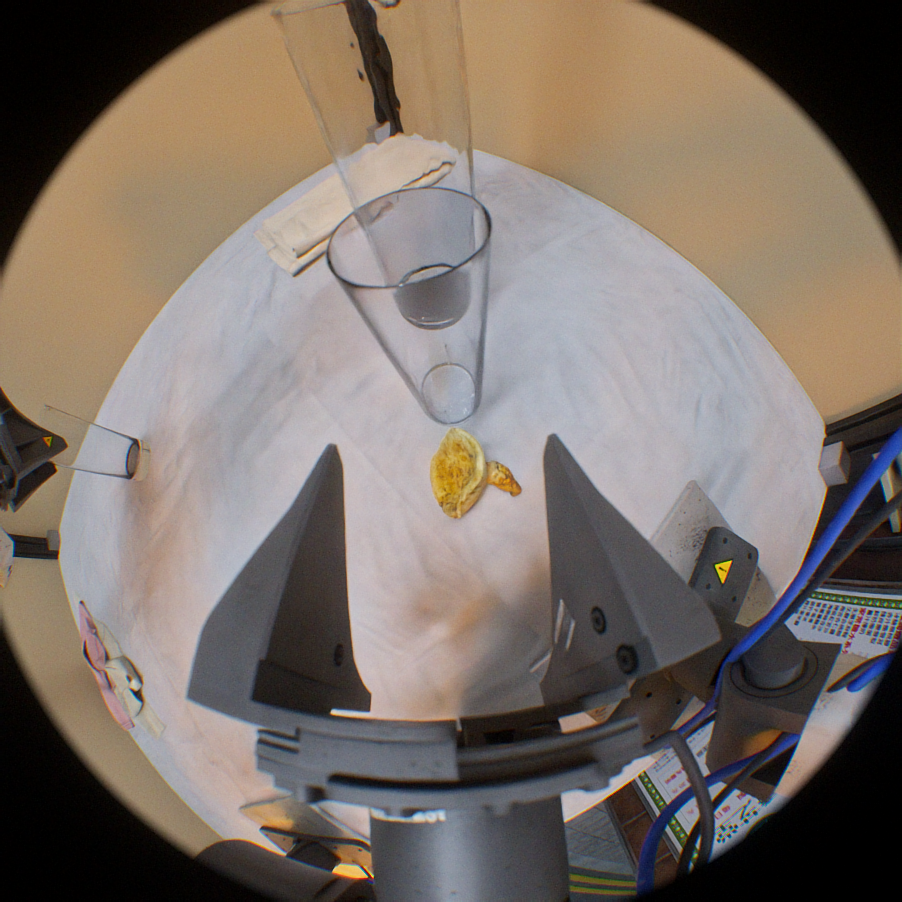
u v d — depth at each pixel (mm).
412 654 198
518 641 194
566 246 267
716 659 111
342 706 76
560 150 252
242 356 274
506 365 241
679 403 221
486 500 220
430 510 222
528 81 173
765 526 185
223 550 229
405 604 208
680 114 108
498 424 231
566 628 85
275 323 278
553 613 98
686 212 205
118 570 236
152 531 242
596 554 69
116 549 243
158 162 145
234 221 333
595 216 277
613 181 244
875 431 98
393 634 203
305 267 294
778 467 195
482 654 194
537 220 279
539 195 291
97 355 259
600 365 234
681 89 80
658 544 190
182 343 297
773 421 205
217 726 182
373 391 247
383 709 188
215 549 230
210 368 277
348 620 94
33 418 162
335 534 91
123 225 172
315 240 277
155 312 325
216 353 281
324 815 144
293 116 240
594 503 75
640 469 213
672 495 205
